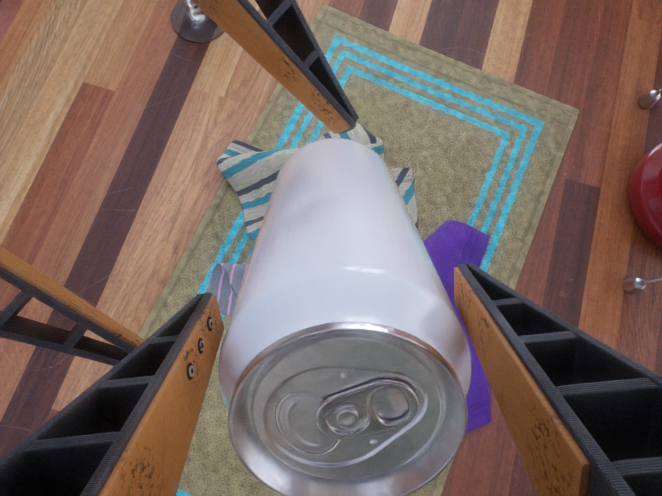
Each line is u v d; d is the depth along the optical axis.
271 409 0.110
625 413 0.073
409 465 0.119
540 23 0.602
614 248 0.527
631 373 0.076
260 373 0.107
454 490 0.461
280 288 0.108
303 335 0.096
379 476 0.121
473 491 0.461
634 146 0.560
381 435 0.114
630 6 0.611
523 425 0.082
